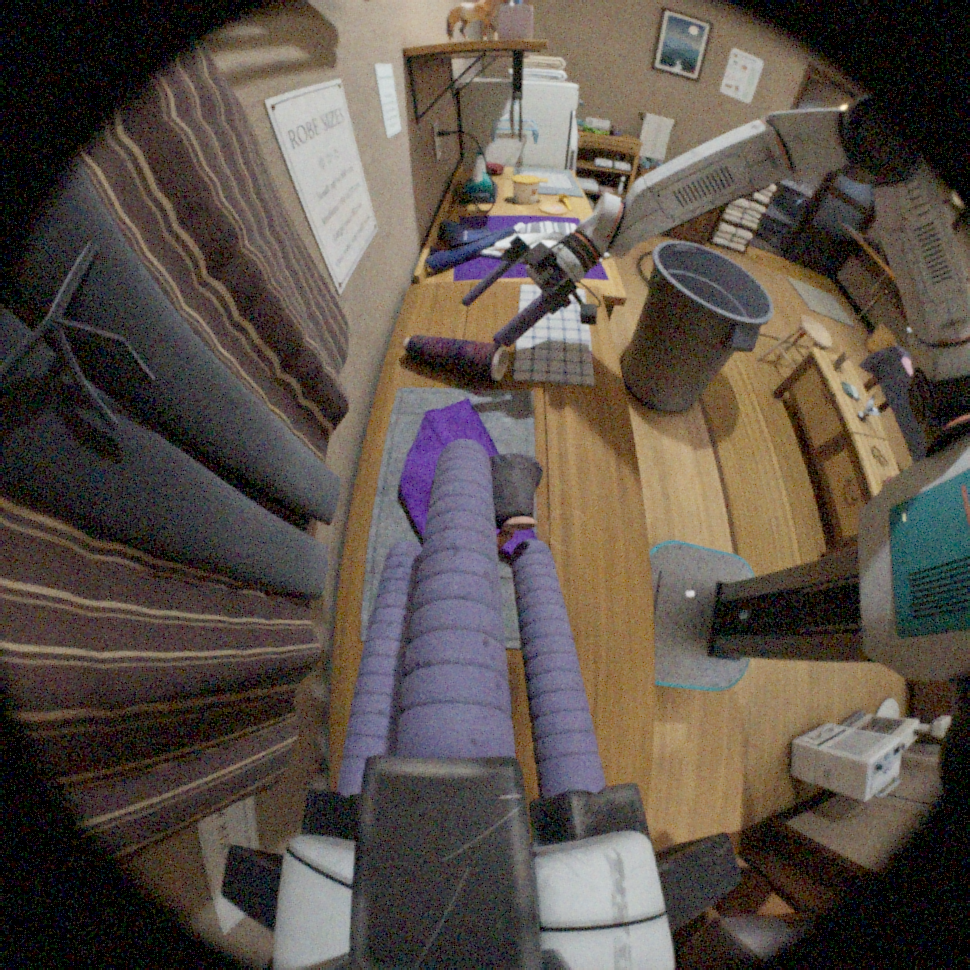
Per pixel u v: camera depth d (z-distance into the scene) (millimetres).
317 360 195
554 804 55
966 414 169
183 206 72
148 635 78
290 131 181
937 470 211
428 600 54
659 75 1173
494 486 128
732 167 229
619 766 312
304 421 210
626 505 439
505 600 393
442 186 836
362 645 373
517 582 117
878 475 966
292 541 187
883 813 413
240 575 140
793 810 756
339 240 339
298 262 180
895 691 910
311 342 188
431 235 726
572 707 75
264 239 132
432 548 65
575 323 569
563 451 470
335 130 247
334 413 236
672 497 1397
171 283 83
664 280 996
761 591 764
